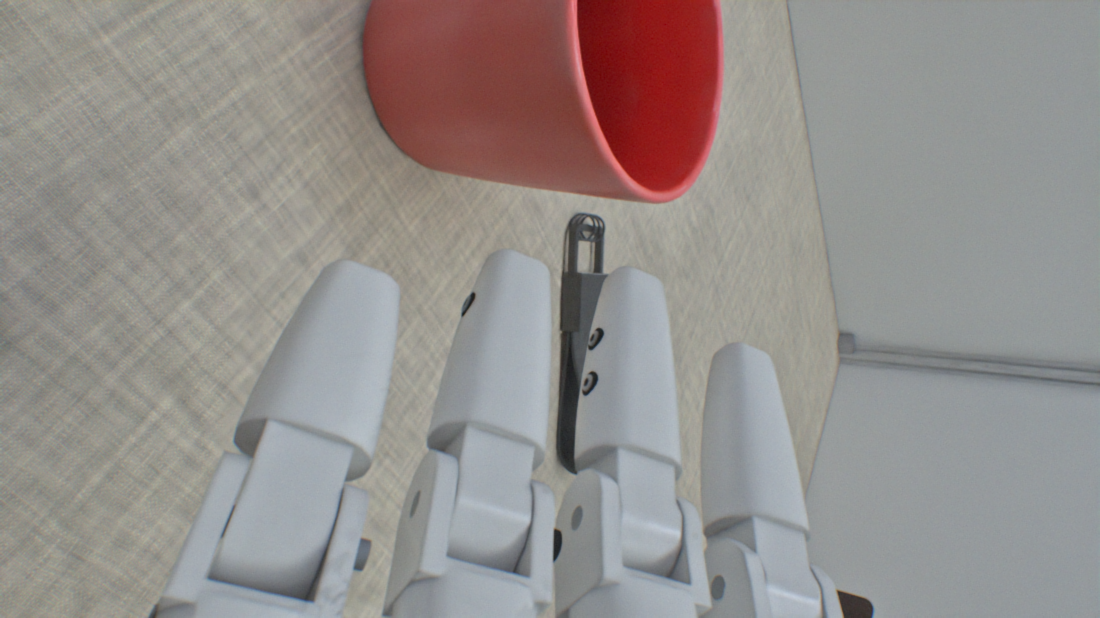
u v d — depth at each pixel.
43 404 0.170
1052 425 0.762
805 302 0.758
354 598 0.254
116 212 0.181
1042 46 0.577
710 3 0.256
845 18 0.629
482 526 0.073
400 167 0.261
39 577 0.171
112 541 0.184
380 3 0.236
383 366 0.078
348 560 0.063
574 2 0.177
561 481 0.367
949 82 0.629
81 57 0.172
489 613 0.065
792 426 0.743
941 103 0.645
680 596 0.077
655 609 0.074
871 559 0.731
